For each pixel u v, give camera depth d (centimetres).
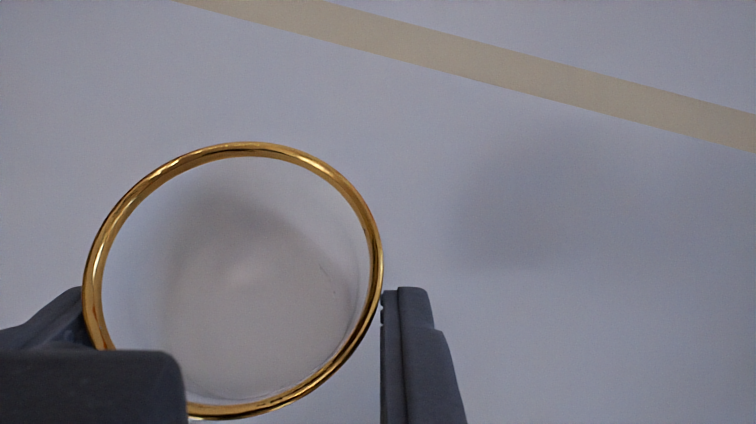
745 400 26.3
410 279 25.8
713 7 24.8
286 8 24.8
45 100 25.1
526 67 25.0
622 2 24.8
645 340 26.1
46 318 10.3
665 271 25.8
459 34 24.9
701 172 25.4
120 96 25.1
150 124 25.2
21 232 25.6
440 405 7.7
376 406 26.3
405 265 25.8
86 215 25.6
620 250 25.7
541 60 25.0
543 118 25.2
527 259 25.8
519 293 25.9
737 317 26.0
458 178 25.4
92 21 24.8
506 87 25.1
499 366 26.2
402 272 25.8
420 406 7.7
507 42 24.9
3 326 26.0
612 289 25.9
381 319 10.9
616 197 25.5
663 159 25.4
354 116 25.2
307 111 25.2
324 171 12.5
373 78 25.1
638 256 25.7
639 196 25.5
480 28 24.9
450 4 24.8
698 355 26.1
